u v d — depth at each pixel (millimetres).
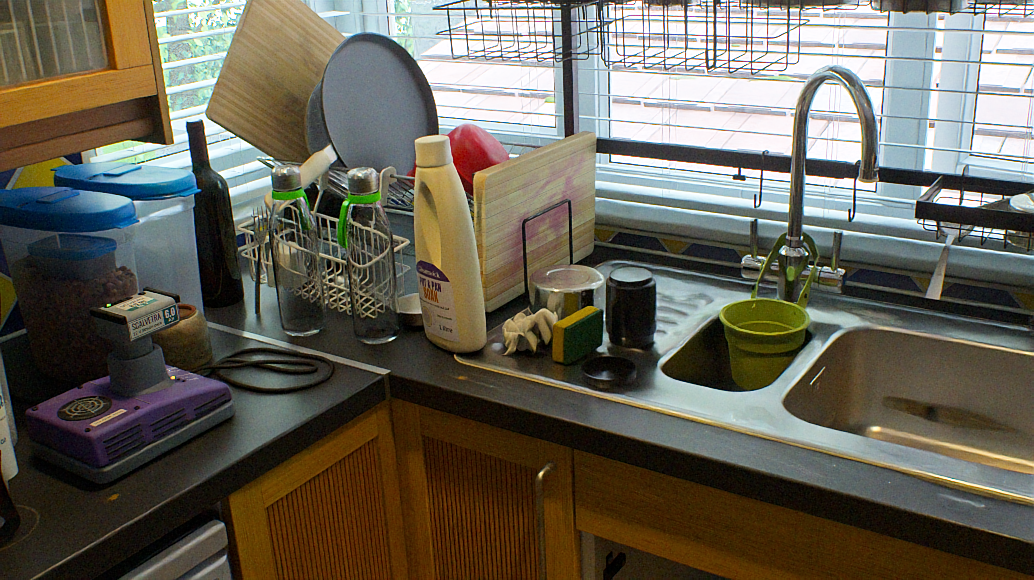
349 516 1400
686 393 1294
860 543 1087
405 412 1419
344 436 1358
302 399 1327
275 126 1751
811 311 1530
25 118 1124
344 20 2224
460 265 1380
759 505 1143
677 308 1582
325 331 1541
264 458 1221
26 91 1120
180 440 1213
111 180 1431
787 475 1104
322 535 1360
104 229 1281
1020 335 1415
